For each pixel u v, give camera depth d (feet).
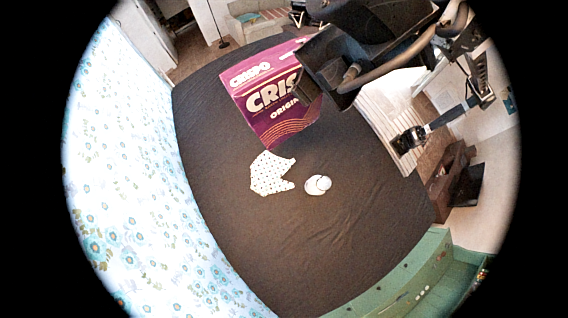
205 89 2.619
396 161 2.118
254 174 2.030
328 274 1.676
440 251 1.618
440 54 3.337
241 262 1.734
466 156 3.612
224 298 1.021
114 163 0.679
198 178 2.100
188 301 0.600
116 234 0.403
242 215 1.957
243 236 1.864
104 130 0.589
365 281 1.584
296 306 1.476
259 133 0.877
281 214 1.969
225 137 2.297
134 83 1.226
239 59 2.859
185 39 8.527
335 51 0.403
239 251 1.790
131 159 0.969
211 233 1.854
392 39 0.197
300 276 1.678
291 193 2.054
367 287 1.536
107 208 0.426
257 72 0.550
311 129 2.328
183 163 2.168
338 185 2.080
